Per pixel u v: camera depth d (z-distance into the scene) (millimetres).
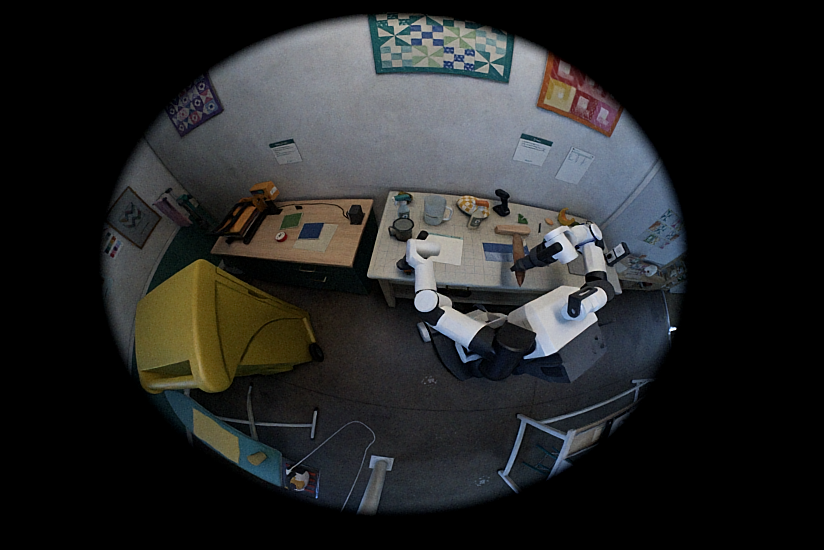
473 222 1045
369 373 1482
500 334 405
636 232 973
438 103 687
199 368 393
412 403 1316
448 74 512
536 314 418
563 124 570
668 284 1182
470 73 475
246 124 779
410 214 1191
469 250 1030
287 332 1258
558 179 936
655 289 1357
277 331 1133
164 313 492
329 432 1161
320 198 1512
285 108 720
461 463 902
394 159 1091
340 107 750
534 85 429
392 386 1411
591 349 330
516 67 367
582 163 741
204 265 666
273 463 423
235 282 887
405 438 1125
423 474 862
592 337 347
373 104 731
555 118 560
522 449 872
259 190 1142
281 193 1468
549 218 1136
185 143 770
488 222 1130
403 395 1362
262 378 1433
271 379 1434
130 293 760
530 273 931
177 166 984
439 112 739
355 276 1352
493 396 1271
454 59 415
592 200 970
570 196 1025
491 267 968
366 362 1537
